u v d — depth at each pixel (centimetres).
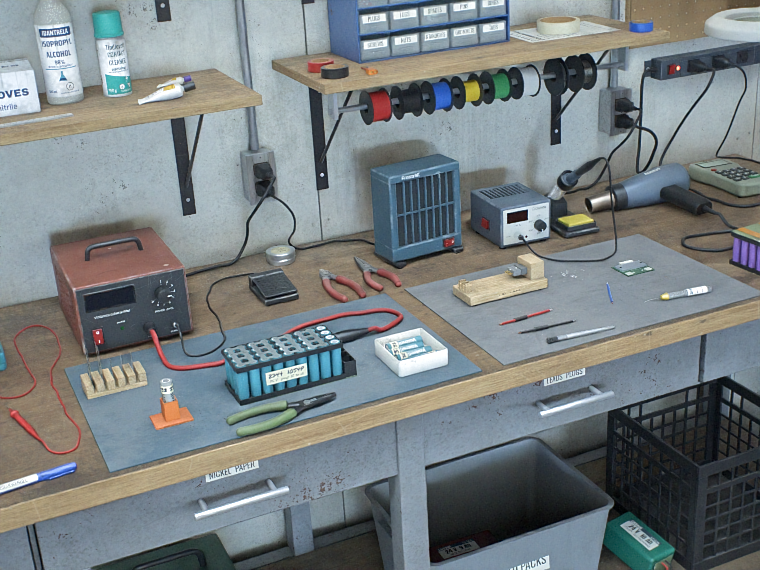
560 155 264.0
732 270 215.2
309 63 211.4
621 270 216.6
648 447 295.5
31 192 214.6
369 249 237.2
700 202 241.0
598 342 189.5
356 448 179.1
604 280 213.6
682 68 265.4
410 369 181.3
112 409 176.8
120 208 223.1
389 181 218.7
